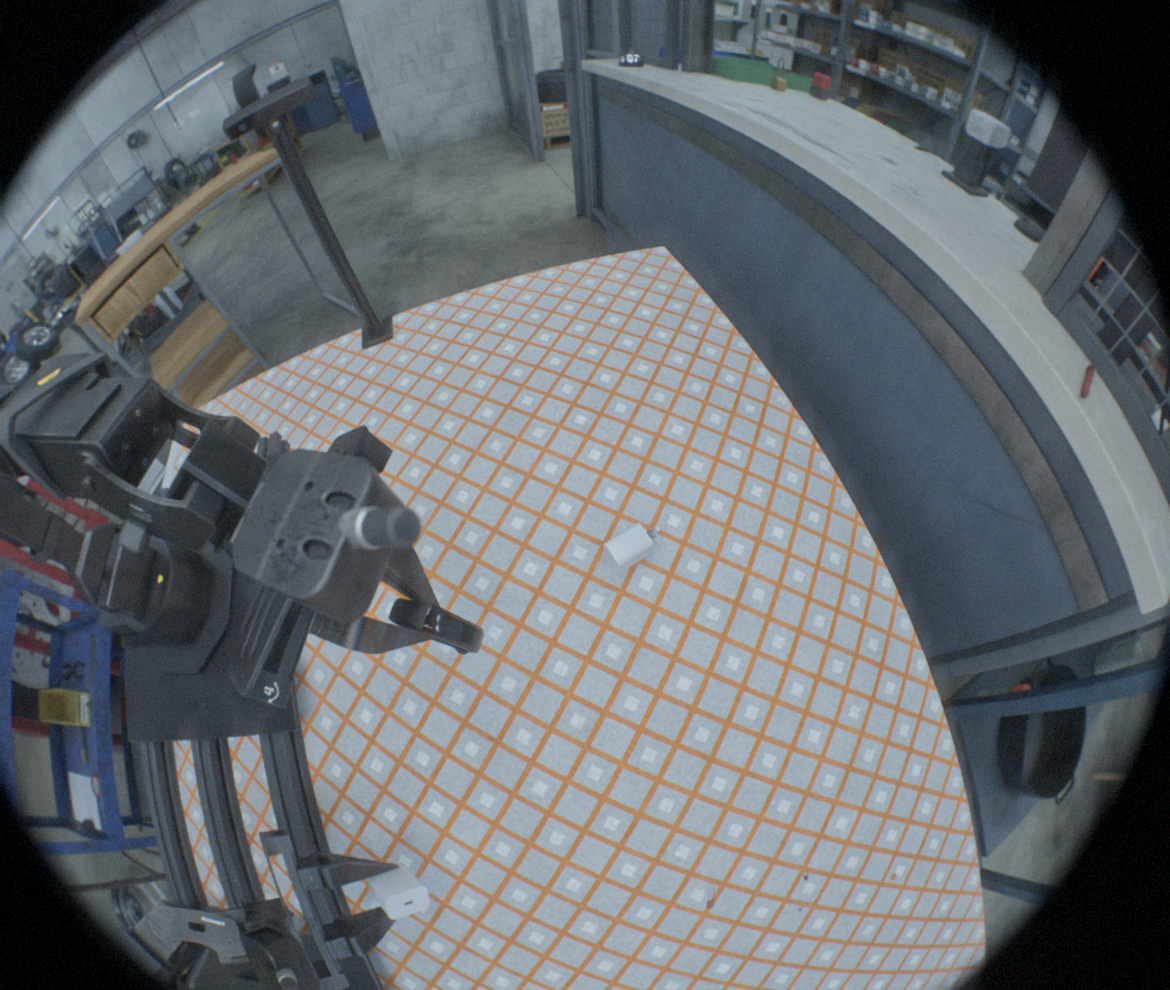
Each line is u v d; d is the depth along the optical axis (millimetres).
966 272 303
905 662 360
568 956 259
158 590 343
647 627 420
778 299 800
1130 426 184
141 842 500
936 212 368
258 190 3954
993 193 1563
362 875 227
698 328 608
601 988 235
